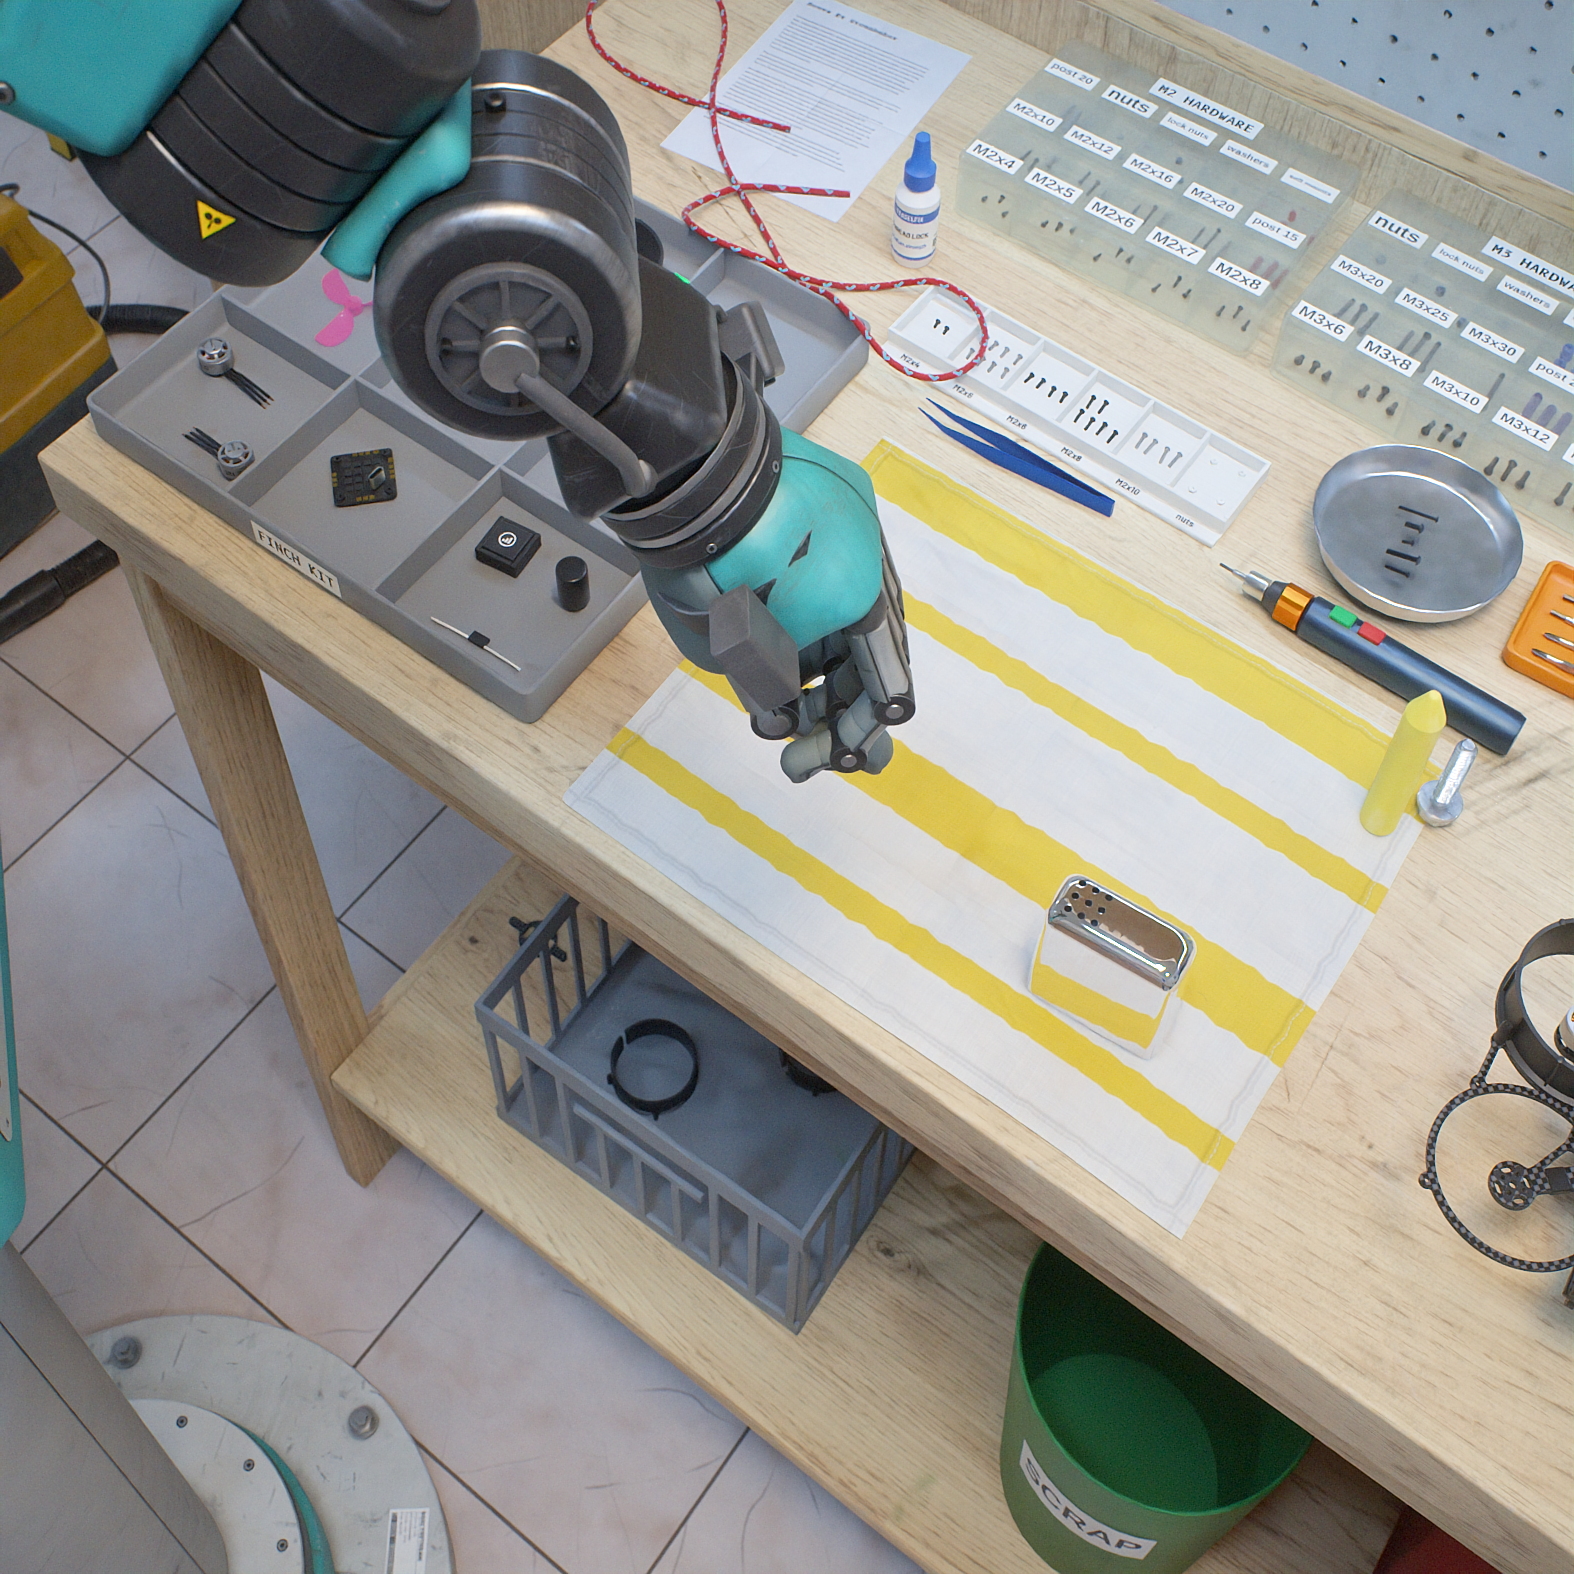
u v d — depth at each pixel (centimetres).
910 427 101.6
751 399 55.4
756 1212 130.9
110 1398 113.7
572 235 46.8
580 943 161.0
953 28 120.9
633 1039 155.2
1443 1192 78.3
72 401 206.2
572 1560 153.2
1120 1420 139.5
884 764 67.9
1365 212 112.0
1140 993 77.7
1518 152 104.5
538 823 88.3
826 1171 149.6
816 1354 142.2
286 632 93.2
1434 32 103.2
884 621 59.7
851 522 57.7
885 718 62.8
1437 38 103.3
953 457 100.5
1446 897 86.2
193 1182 170.1
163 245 45.6
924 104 116.6
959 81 118.0
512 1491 156.0
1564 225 105.4
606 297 48.2
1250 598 95.6
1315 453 101.2
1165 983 76.6
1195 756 90.0
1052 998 81.9
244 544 96.2
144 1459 119.1
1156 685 92.3
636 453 52.6
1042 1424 115.4
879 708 62.4
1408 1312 75.5
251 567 95.3
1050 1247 123.0
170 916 185.0
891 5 122.1
